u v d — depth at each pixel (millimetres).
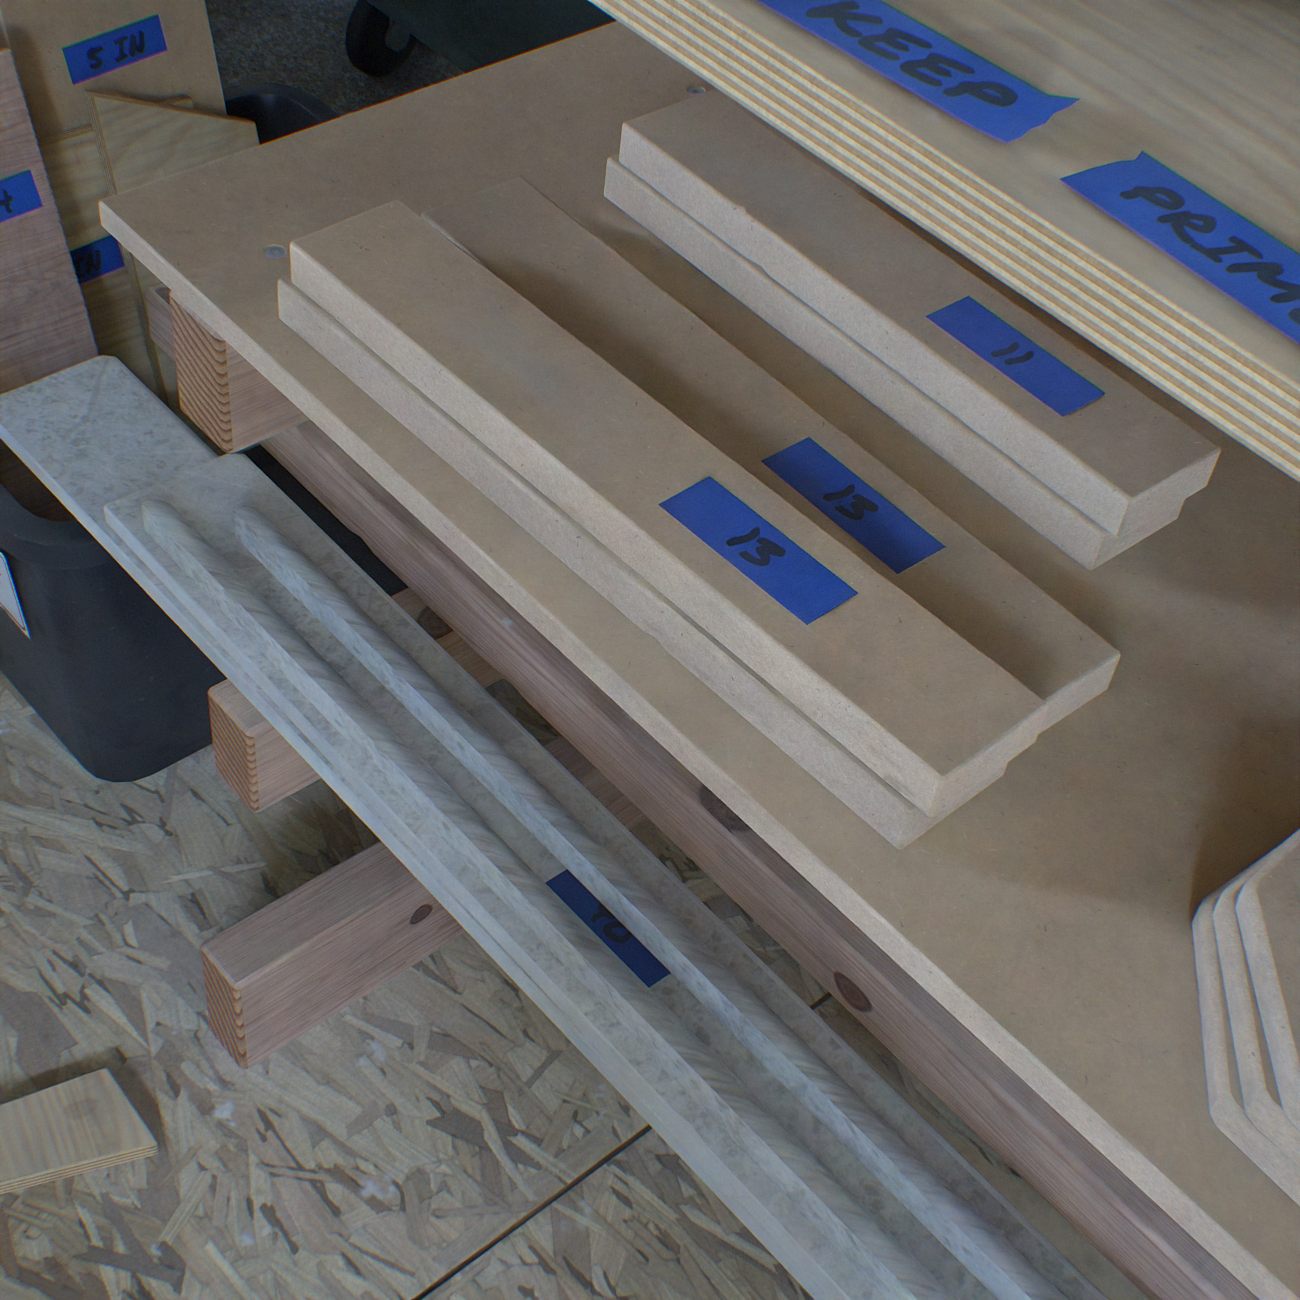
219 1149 1108
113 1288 1047
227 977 1083
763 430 714
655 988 839
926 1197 764
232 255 785
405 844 893
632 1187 1118
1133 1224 773
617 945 852
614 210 834
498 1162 1120
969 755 590
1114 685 670
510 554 684
